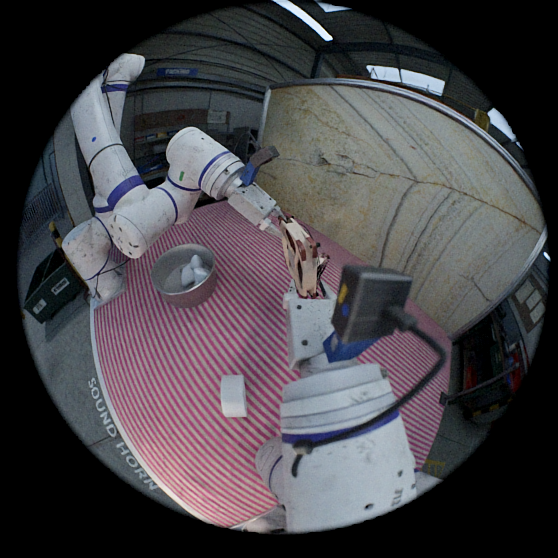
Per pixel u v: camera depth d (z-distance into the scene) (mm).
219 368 341
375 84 262
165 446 120
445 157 276
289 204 1033
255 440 213
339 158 642
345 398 65
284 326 476
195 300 436
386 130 402
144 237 185
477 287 334
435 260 504
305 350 125
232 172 230
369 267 82
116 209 145
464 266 382
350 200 723
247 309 495
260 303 522
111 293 345
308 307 172
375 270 75
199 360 340
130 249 177
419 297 627
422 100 178
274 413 278
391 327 75
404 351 445
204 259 572
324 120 562
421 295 615
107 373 181
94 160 76
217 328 424
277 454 80
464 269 385
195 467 104
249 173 241
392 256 681
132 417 135
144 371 254
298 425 63
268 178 1048
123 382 196
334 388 75
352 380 77
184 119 1366
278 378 354
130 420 124
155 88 602
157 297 436
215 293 512
